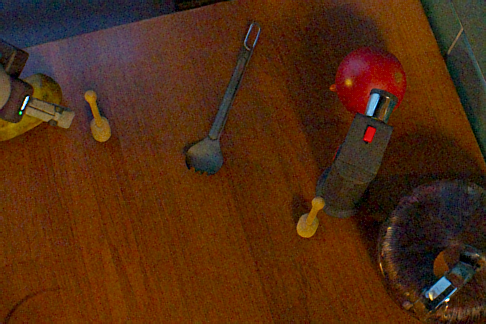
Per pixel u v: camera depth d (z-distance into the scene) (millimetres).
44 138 934
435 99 1065
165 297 893
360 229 976
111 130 958
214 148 976
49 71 969
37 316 850
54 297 863
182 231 929
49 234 891
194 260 918
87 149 942
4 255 868
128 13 1330
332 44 1066
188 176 957
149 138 964
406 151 1028
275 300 920
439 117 1056
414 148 1032
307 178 987
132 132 963
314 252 953
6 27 1273
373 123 872
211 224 940
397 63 1002
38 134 935
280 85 1028
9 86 659
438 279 825
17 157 917
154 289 894
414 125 1045
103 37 1002
